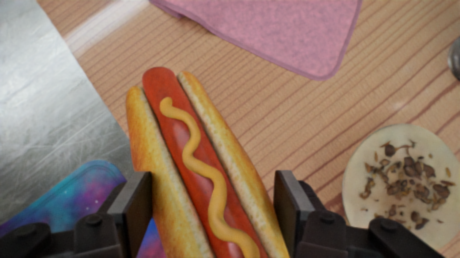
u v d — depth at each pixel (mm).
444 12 275
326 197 260
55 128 259
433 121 268
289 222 106
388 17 273
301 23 268
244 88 264
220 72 264
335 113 265
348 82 267
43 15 265
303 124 263
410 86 269
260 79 265
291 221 103
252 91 264
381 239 79
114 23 264
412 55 271
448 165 232
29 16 264
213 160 131
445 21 275
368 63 269
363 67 269
